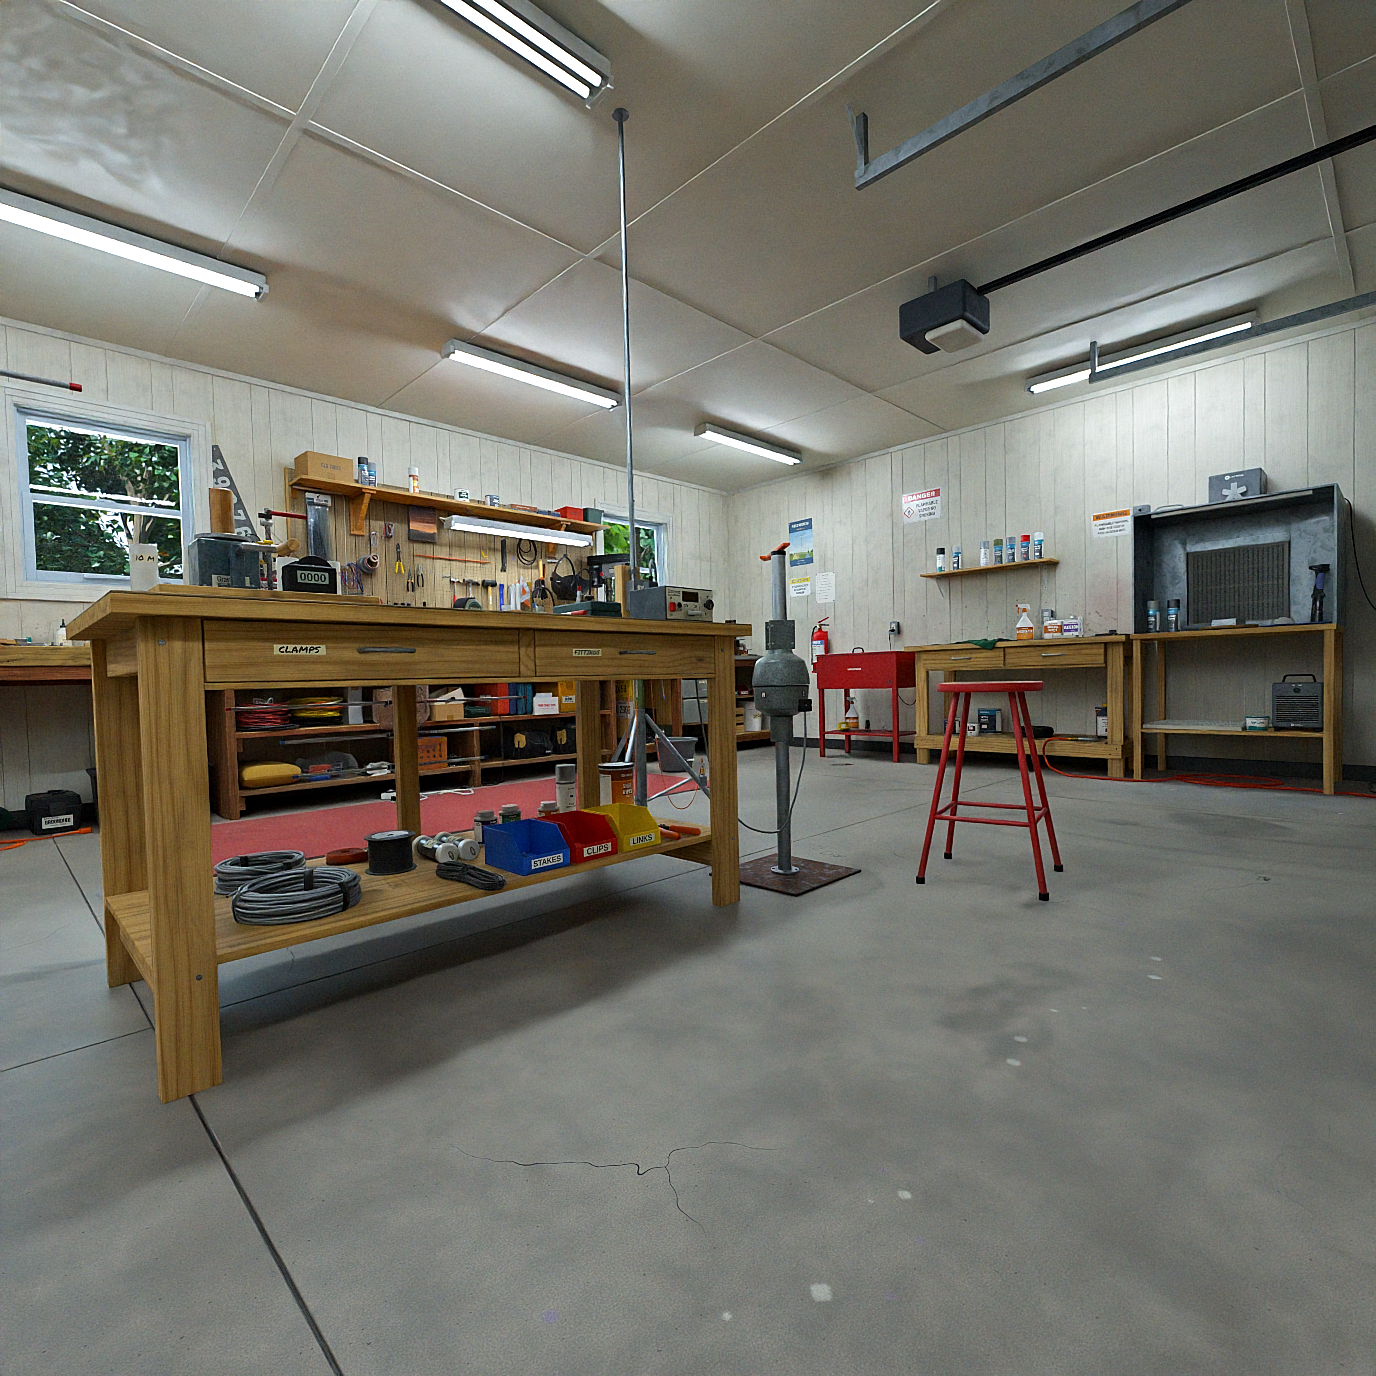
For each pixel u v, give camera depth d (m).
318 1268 0.866
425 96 2.394
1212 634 4.127
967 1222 0.913
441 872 1.778
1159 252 3.402
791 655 2.470
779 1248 0.879
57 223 2.880
